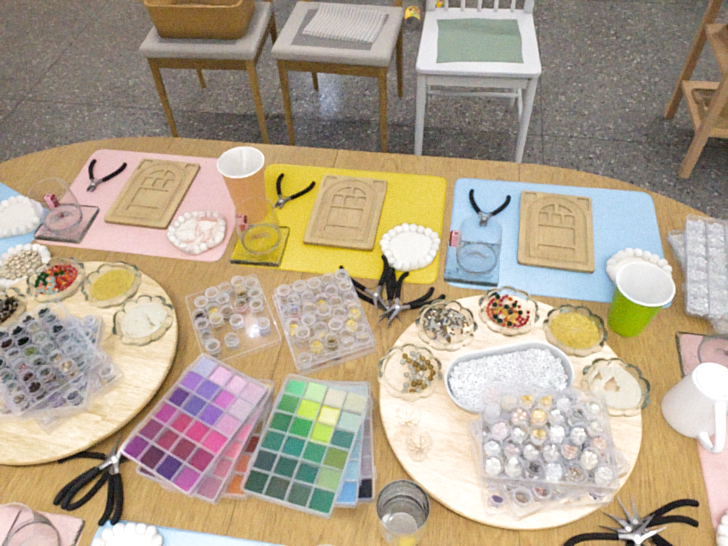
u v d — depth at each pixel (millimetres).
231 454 901
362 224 1223
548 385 929
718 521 844
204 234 1227
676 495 870
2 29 3346
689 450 911
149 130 2709
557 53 2970
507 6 3282
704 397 864
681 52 2932
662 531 840
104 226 1263
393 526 856
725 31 2195
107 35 3258
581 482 796
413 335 1018
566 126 2607
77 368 912
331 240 1198
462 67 2113
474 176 1316
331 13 2369
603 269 1137
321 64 2267
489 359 959
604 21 3143
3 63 3119
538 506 833
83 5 3486
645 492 874
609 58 2924
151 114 2785
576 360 975
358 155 1377
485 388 928
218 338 1074
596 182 1289
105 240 1237
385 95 2312
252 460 914
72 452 915
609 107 2680
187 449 880
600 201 1251
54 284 1107
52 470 931
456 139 2582
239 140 2637
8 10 3484
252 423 931
